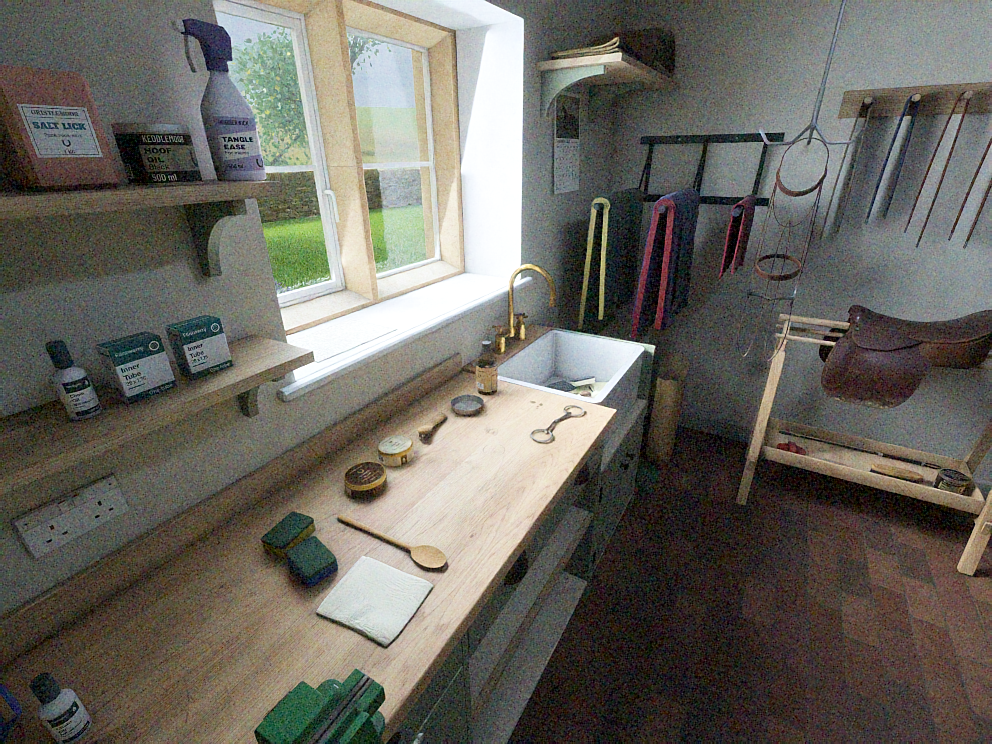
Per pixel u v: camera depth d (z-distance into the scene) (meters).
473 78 1.860
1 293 0.691
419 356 1.586
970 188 1.965
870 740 1.451
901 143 2.086
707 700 1.562
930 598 1.907
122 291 0.820
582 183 2.466
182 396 0.776
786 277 1.562
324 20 1.384
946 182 2.060
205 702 0.719
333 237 1.648
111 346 0.725
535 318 2.324
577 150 2.288
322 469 1.251
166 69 0.805
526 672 1.534
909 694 1.572
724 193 2.506
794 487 2.545
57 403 0.759
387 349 1.389
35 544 0.783
